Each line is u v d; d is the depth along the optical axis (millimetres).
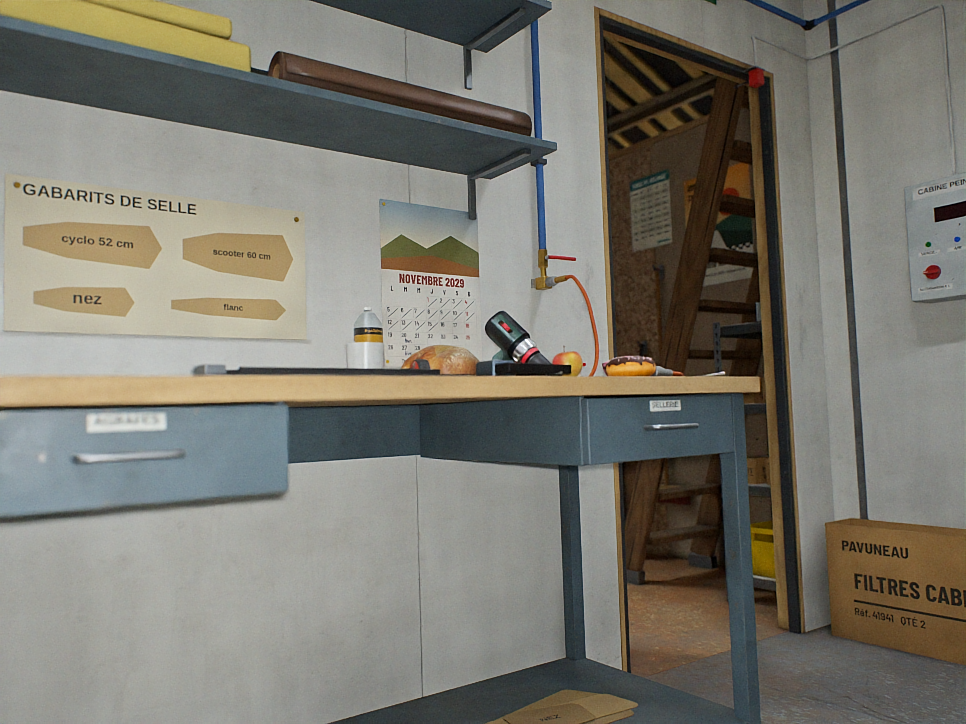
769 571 3222
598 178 2403
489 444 1683
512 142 1862
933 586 2528
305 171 1840
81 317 1534
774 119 2975
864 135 2933
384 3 1899
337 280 1867
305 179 1838
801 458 2917
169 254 1640
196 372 1263
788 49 3012
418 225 2007
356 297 1894
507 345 1733
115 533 1548
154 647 1574
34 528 1468
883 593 2660
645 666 2534
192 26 1453
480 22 2006
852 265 2965
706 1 2776
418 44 2052
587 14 2427
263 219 1765
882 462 2863
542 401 1540
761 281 3000
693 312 3466
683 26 2697
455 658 1982
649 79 7637
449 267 2053
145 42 1397
